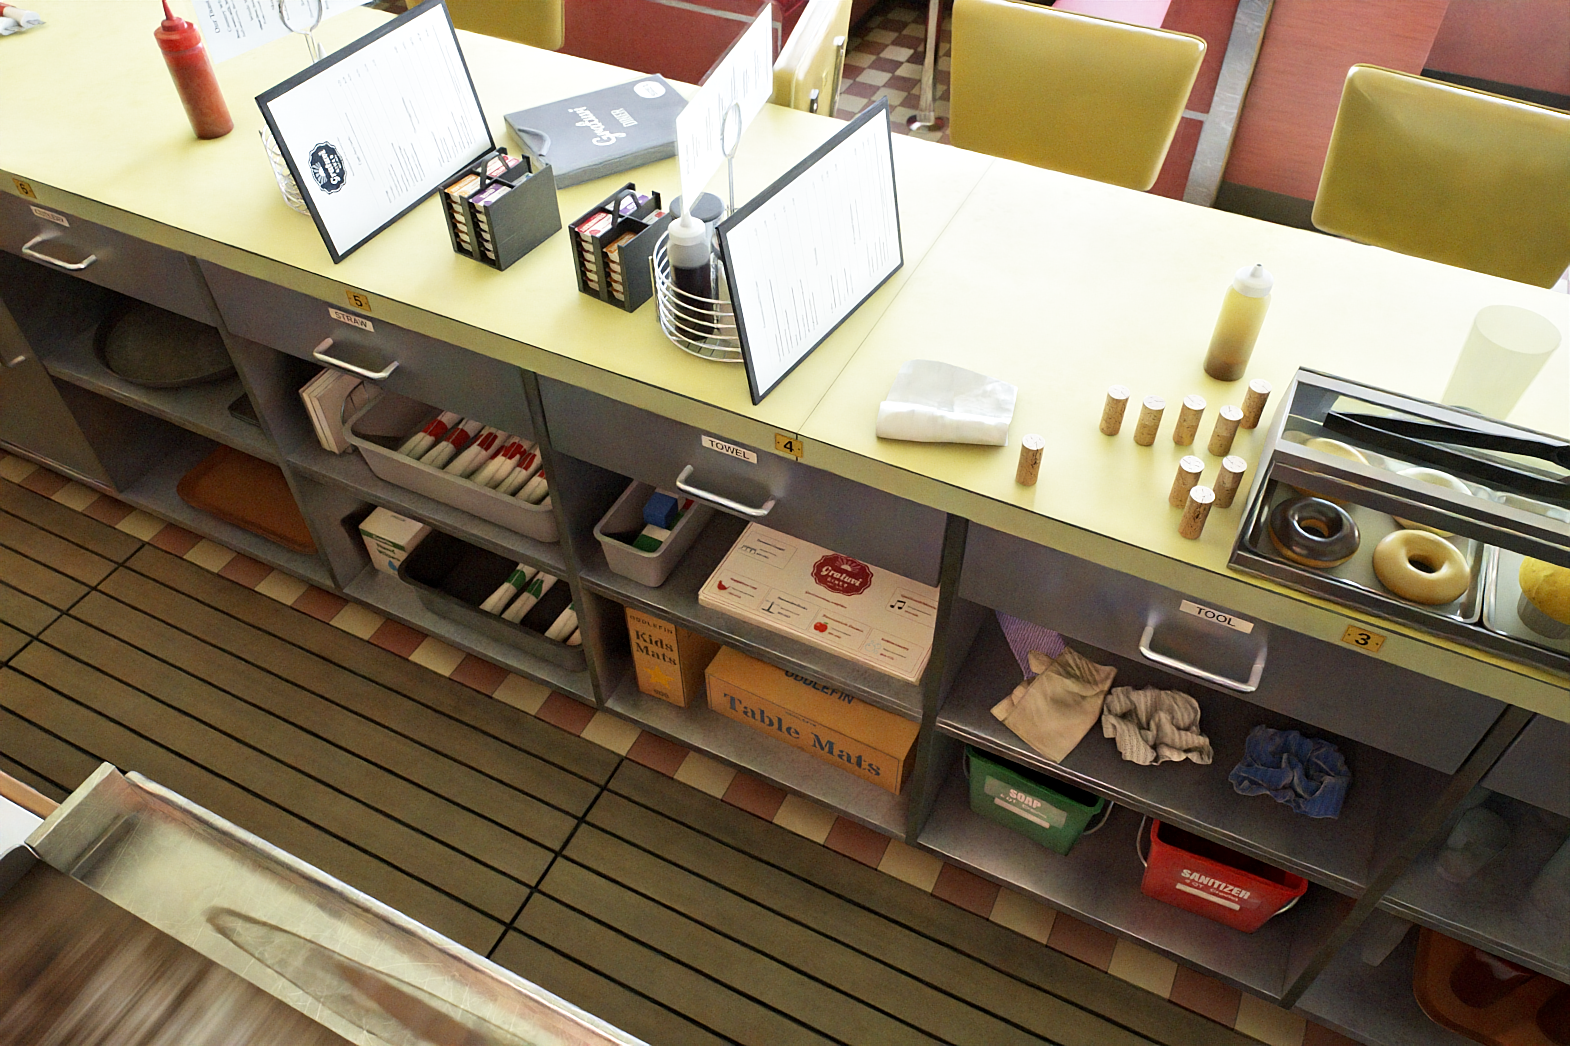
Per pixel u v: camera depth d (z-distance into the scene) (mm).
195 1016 866
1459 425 1092
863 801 1921
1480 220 1853
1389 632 1140
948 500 1296
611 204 1495
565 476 1664
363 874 1968
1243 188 3303
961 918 1914
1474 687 1138
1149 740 1554
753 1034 1788
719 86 1237
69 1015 867
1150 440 1312
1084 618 1343
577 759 2120
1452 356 1428
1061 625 1368
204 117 1767
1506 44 3581
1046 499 1261
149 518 2535
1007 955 1871
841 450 1320
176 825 1009
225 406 2070
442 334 1514
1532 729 1156
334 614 2352
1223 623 1248
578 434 1547
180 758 2124
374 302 1534
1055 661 1668
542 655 2102
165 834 1003
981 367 1415
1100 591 1301
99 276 1842
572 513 1719
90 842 981
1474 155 1806
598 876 1965
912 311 1492
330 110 1503
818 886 1959
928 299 1509
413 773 2101
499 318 1483
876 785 1942
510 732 2160
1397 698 1209
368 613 2353
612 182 1706
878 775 1915
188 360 2151
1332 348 1439
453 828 2026
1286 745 1574
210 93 1752
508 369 1520
